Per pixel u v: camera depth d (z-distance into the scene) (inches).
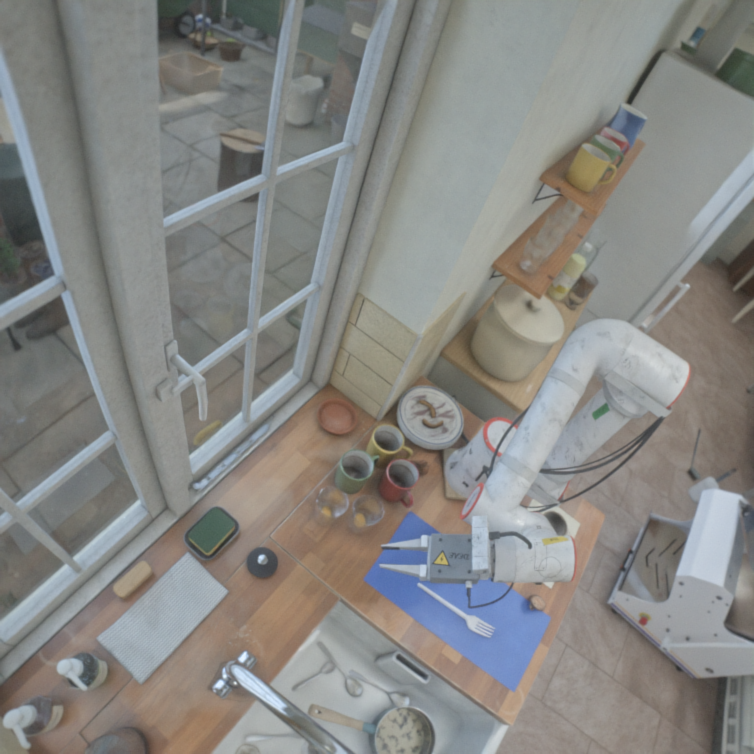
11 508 23.33
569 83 29.74
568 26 21.86
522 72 24.80
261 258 30.68
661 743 69.23
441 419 54.72
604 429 37.27
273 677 35.77
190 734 31.58
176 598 37.41
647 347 32.29
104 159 14.32
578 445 39.59
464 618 42.20
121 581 35.91
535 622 43.66
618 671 75.51
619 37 33.65
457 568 29.90
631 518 96.69
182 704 32.72
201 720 32.38
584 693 72.03
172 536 40.60
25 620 31.45
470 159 30.24
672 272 76.82
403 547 31.84
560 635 77.72
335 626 48.63
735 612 68.11
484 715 40.30
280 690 43.53
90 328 20.87
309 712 39.42
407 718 44.40
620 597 78.40
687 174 65.94
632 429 112.92
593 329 33.43
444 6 24.05
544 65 23.84
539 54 23.62
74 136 14.23
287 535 43.51
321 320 45.76
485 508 33.05
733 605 69.18
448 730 44.46
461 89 27.59
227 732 32.34
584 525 51.83
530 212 52.61
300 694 43.76
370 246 39.61
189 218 22.59
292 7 18.54
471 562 30.03
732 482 111.45
